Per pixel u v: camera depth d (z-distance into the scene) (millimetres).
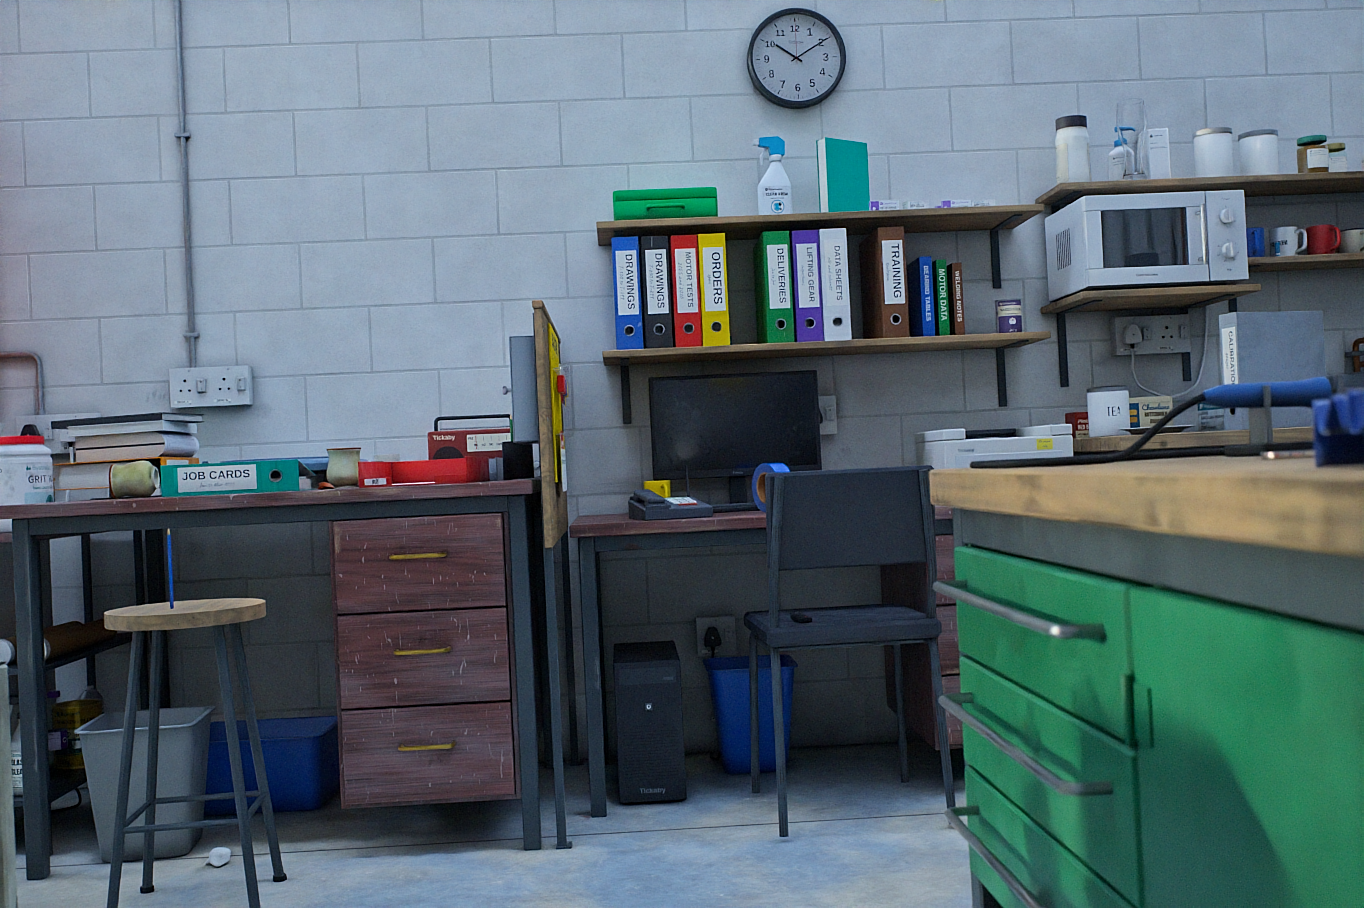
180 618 2686
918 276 3943
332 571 3126
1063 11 4168
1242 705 776
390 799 3105
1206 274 3792
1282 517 703
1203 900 842
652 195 3845
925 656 3506
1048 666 1125
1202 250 3756
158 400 4034
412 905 2770
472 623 3118
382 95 4075
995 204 4150
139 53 4046
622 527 3390
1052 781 1010
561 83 4099
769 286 3824
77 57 4038
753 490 3657
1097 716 1012
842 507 3143
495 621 3120
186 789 3213
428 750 3110
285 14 4066
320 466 3554
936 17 4151
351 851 3195
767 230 3966
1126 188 3950
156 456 3603
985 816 1352
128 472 3347
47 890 2997
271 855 2975
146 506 3085
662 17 4114
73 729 3622
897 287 3844
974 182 4149
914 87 4145
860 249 4106
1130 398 3959
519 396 3174
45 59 4034
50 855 3277
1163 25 4181
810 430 3979
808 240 3835
